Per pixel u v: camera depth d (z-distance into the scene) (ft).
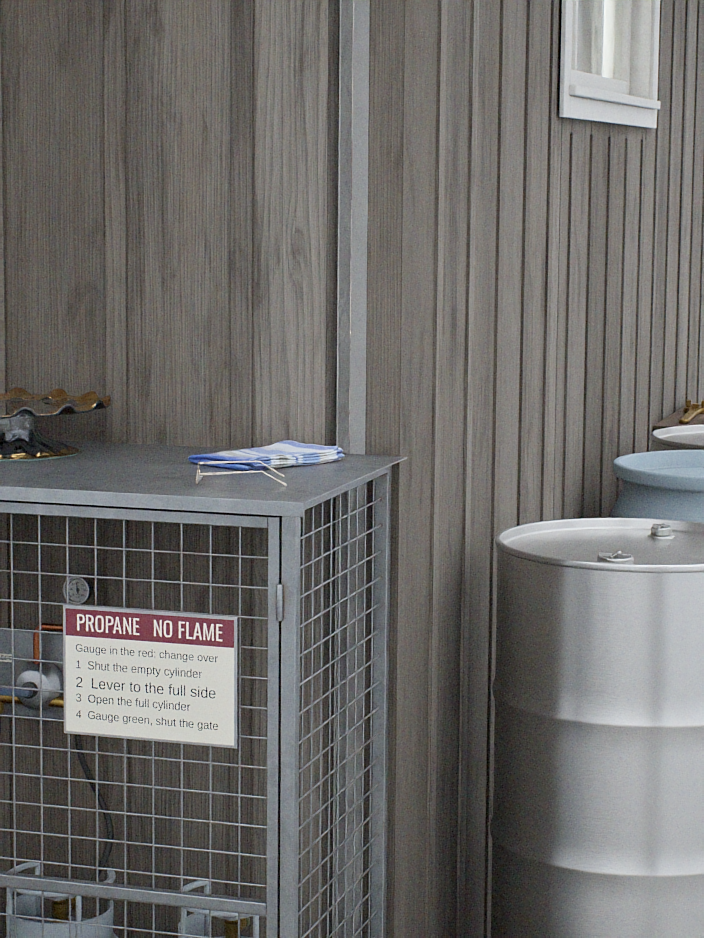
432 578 14.227
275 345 13.569
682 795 13.954
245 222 13.503
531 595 14.150
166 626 11.977
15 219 13.976
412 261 13.474
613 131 19.593
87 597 13.957
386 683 13.525
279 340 13.557
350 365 13.935
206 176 13.564
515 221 16.084
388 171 13.204
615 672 13.863
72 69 13.735
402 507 13.524
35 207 13.925
